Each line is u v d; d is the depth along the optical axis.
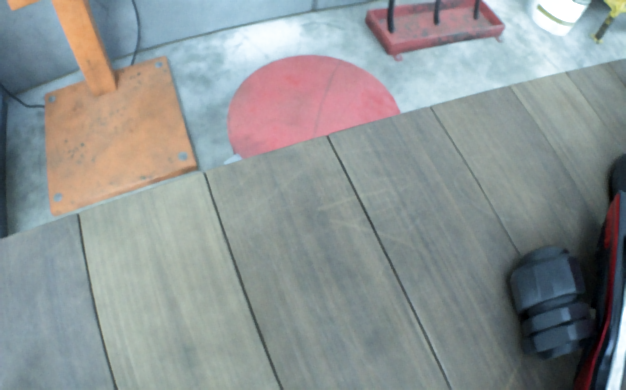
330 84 0.740
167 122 1.160
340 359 0.138
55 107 1.143
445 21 1.565
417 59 1.443
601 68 0.237
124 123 1.143
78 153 1.079
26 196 1.027
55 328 0.129
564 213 0.177
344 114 0.709
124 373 0.126
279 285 0.148
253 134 0.681
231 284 0.146
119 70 1.235
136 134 1.130
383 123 0.188
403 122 0.189
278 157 0.173
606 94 0.224
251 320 0.141
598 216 0.179
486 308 0.152
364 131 0.184
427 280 0.155
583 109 0.213
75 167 1.058
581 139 0.201
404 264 0.157
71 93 1.174
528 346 0.133
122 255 0.145
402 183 0.174
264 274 0.149
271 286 0.147
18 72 1.119
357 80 0.763
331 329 0.142
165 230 0.152
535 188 0.181
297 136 0.678
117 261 0.144
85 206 1.040
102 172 1.061
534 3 1.641
